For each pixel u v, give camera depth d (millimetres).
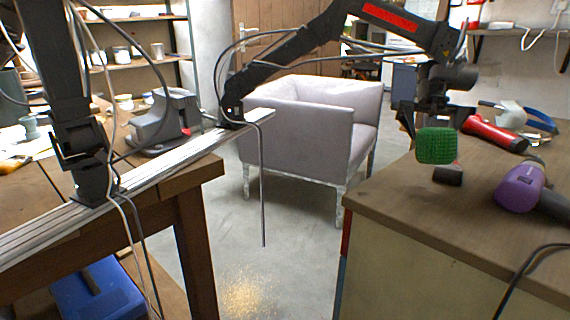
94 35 2415
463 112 647
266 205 2084
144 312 960
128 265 1320
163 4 2688
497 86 2105
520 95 2032
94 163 523
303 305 1378
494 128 900
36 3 399
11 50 624
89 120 499
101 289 981
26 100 1028
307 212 2000
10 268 574
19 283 593
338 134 1584
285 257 1647
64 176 678
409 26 669
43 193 615
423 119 2500
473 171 769
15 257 441
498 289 521
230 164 2642
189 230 811
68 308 920
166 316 1094
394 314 709
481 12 2036
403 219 606
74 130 498
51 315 1110
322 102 2115
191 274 875
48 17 412
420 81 711
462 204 645
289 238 1782
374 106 2047
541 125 951
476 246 533
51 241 477
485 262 510
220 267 1596
